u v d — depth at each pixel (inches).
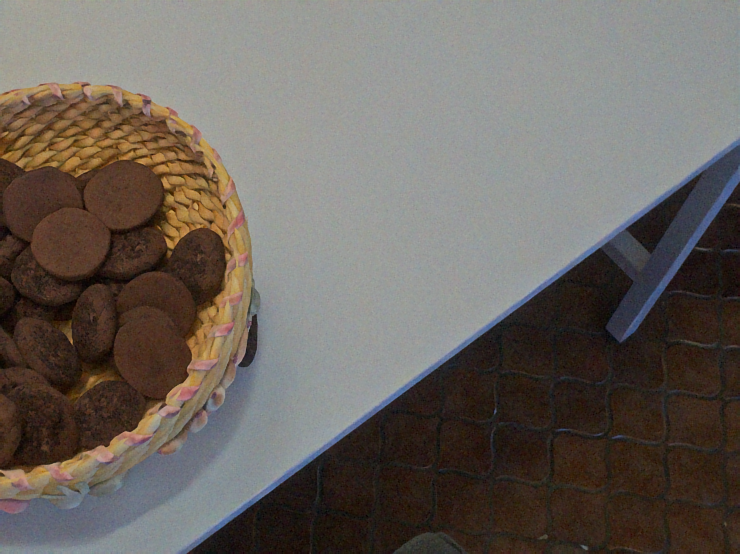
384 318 44.30
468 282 44.80
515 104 48.15
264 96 48.79
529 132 47.55
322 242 45.78
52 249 42.02
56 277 41.79
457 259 45.24
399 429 71.55
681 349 73.05
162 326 39.76
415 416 71.91
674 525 68.41
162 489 41.81
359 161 47.28
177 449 38.33
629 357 72.95
